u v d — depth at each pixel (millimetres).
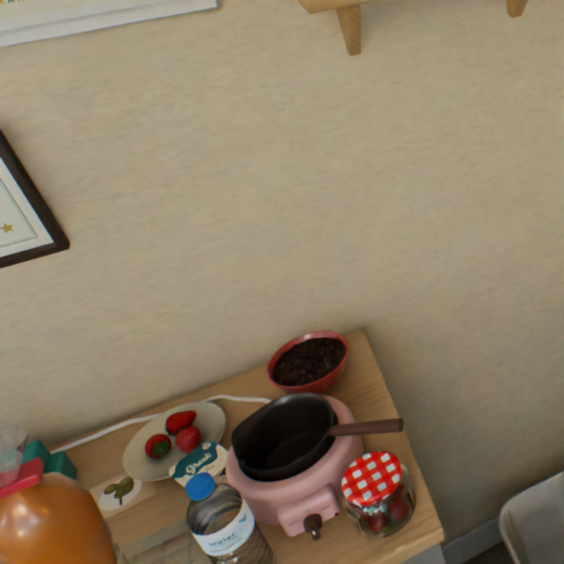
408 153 1059
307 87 941
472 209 1163
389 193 1074
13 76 779
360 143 1014
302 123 960
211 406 990
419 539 786
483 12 1016
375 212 1077
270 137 947
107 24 785
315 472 792
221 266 996
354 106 985
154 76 847
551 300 1350
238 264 1007
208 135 907
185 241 955
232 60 881
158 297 971
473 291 1244
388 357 1217
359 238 1084
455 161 1106
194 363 1043
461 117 1076
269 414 873
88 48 801
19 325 899
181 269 969
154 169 894
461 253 1193
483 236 1200
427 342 1245
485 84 1070
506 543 1327
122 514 860
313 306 1098
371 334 1177
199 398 1030
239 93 903
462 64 1037
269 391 1028
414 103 1027
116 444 965
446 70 1029
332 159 1005
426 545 793
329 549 787
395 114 1021
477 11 1011
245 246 1000
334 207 1040
